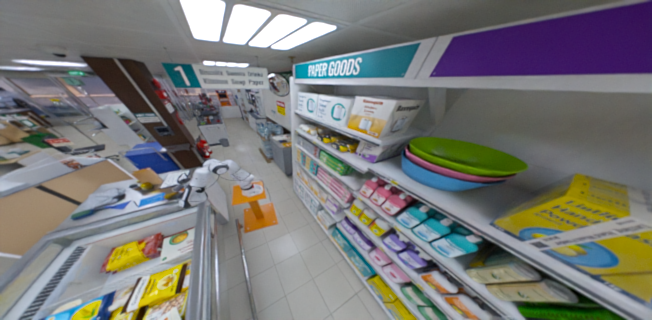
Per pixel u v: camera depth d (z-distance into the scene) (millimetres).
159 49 1035
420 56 438
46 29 655
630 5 213
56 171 1994
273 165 3250
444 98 628
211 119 3896
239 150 3919
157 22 545
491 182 549
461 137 736
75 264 971
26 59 1844
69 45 973
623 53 226
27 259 846
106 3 415
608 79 243
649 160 413
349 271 1445
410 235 714
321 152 1234
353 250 1269
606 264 315
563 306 431
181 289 885
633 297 302
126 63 1571
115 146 3988
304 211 2106
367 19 476
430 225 625
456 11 416
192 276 788
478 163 631
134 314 797
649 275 281
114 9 450
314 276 1401
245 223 1898
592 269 331
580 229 327
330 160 1153
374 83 596
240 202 1396
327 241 1714
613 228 295
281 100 2794
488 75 343
